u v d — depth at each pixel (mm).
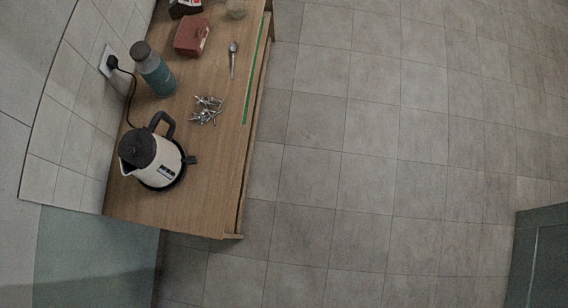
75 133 915
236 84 1217
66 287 900
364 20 2107
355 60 2041
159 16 1293
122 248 1309
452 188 1858
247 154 1916
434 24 2105
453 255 1770
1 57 570
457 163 1891
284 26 2098
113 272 1231
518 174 1868
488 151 1904
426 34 2086
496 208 1824
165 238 1813
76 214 964
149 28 1280
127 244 1356
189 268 1776
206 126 1183
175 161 1073
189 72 1231
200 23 1214
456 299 1710
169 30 1275
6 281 624
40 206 779
